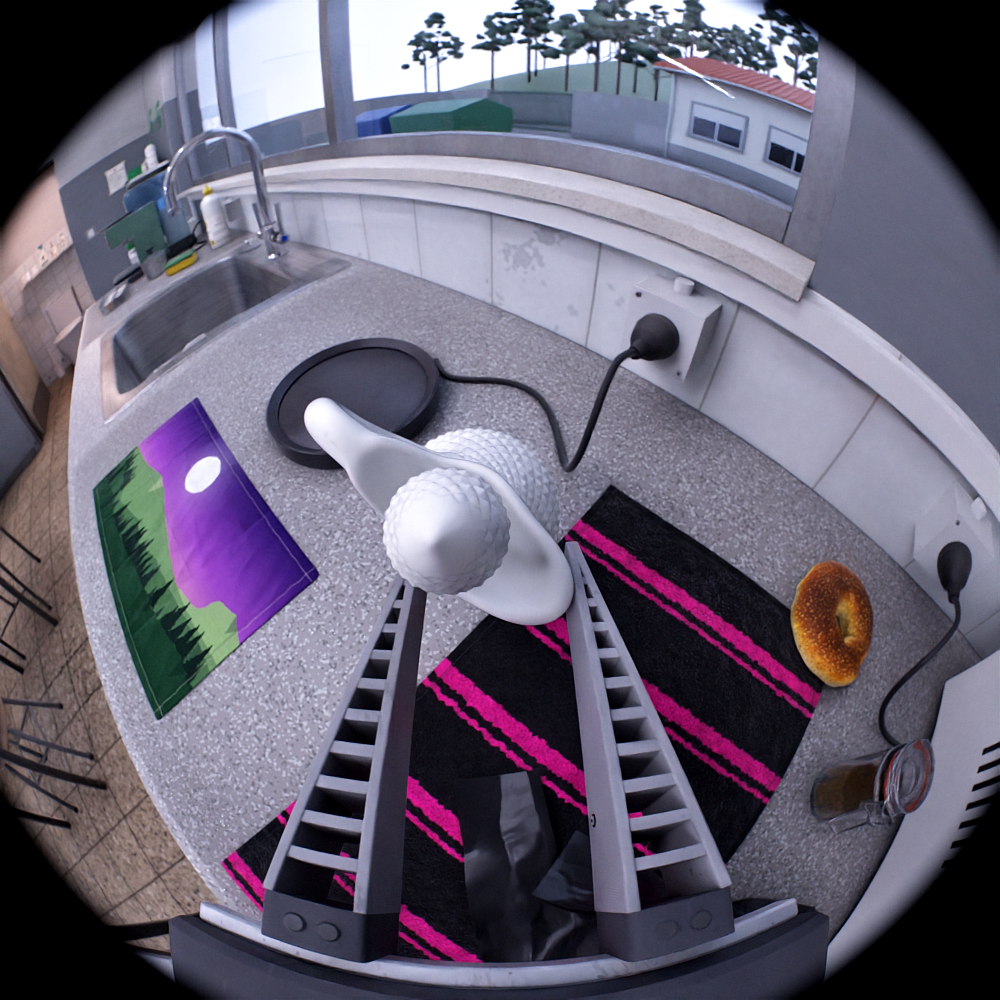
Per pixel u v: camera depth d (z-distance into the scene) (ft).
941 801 0.359
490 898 0.543
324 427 0.351
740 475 1.181
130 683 0.770
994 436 0.497
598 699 0.294
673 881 0.213
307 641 0.894
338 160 1.846
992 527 0.580
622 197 0.983
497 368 1.447
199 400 1.419
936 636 0.804
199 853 0.544
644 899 0.497
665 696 0.813
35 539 4.317
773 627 0.887
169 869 2.075
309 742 0.759
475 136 1.363
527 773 0.726
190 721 0.745
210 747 0.717
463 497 0.276
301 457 1.152
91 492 1.154
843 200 0.548
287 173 1.860
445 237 1.611
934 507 0.757
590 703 0.313
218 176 3.290
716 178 0.947
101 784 2.359
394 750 0.280
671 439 1.259
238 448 1.249
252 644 0.879
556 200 1.080
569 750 0.756
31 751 1.962
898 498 0.886
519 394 1.366
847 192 0.522
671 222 0.895
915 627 0.839
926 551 0.742
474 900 0.537
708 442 1.257
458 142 1.437
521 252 1.417
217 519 1.080
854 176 0.472
